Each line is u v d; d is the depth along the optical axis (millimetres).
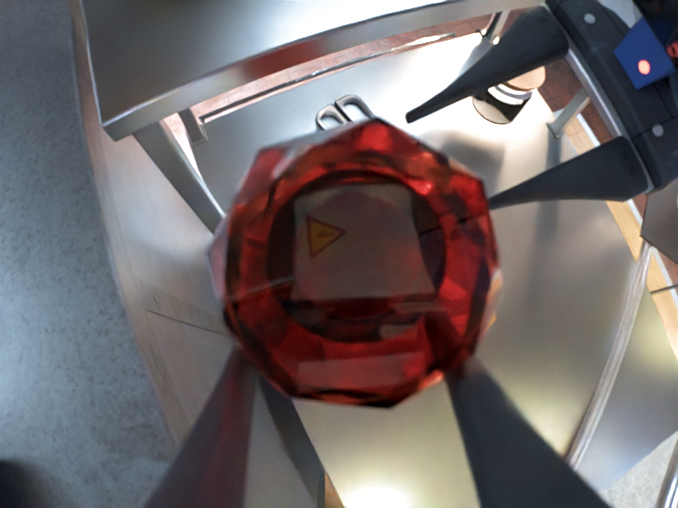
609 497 1450
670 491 551
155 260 385
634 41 150
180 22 241
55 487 220
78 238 264
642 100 164
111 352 246
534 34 184
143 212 407
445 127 729
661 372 624
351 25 243
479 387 77
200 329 446
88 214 269
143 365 246
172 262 448
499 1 266
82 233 265
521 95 651
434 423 603
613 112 179
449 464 587
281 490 443
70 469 224
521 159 719
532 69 196
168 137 290
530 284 661
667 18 119
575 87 1971
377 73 754
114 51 235
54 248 262
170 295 383
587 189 178
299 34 239
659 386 618
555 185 182
